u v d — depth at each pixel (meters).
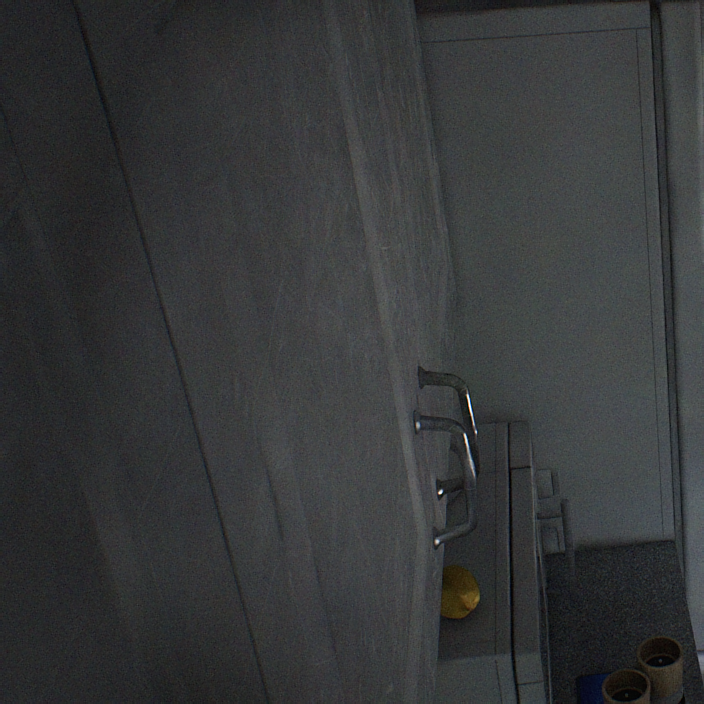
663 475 1.874
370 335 0.891
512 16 1.512
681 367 1.787
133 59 0.427
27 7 0.344
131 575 0.390
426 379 1.149
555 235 1.659
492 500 1.588
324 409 0.699
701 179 1.648
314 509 0.649
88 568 0.361
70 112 0.366
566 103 1.573
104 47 0.400
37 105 0.343
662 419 1.825
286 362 0.615
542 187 1.624
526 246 1.662
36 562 0.318
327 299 0.740
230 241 0.540
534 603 1.421
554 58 1.543
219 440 0.483
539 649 1.359
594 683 1.672
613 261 1.689
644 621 1.776
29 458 0.319
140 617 0.397
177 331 0.444
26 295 0.339
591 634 1.757
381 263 0.976
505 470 1.644
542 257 1.673
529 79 1.552
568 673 1.695
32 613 0.313
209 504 0.462
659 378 1.790
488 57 1.532
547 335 1.732
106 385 0.372
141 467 0.395
